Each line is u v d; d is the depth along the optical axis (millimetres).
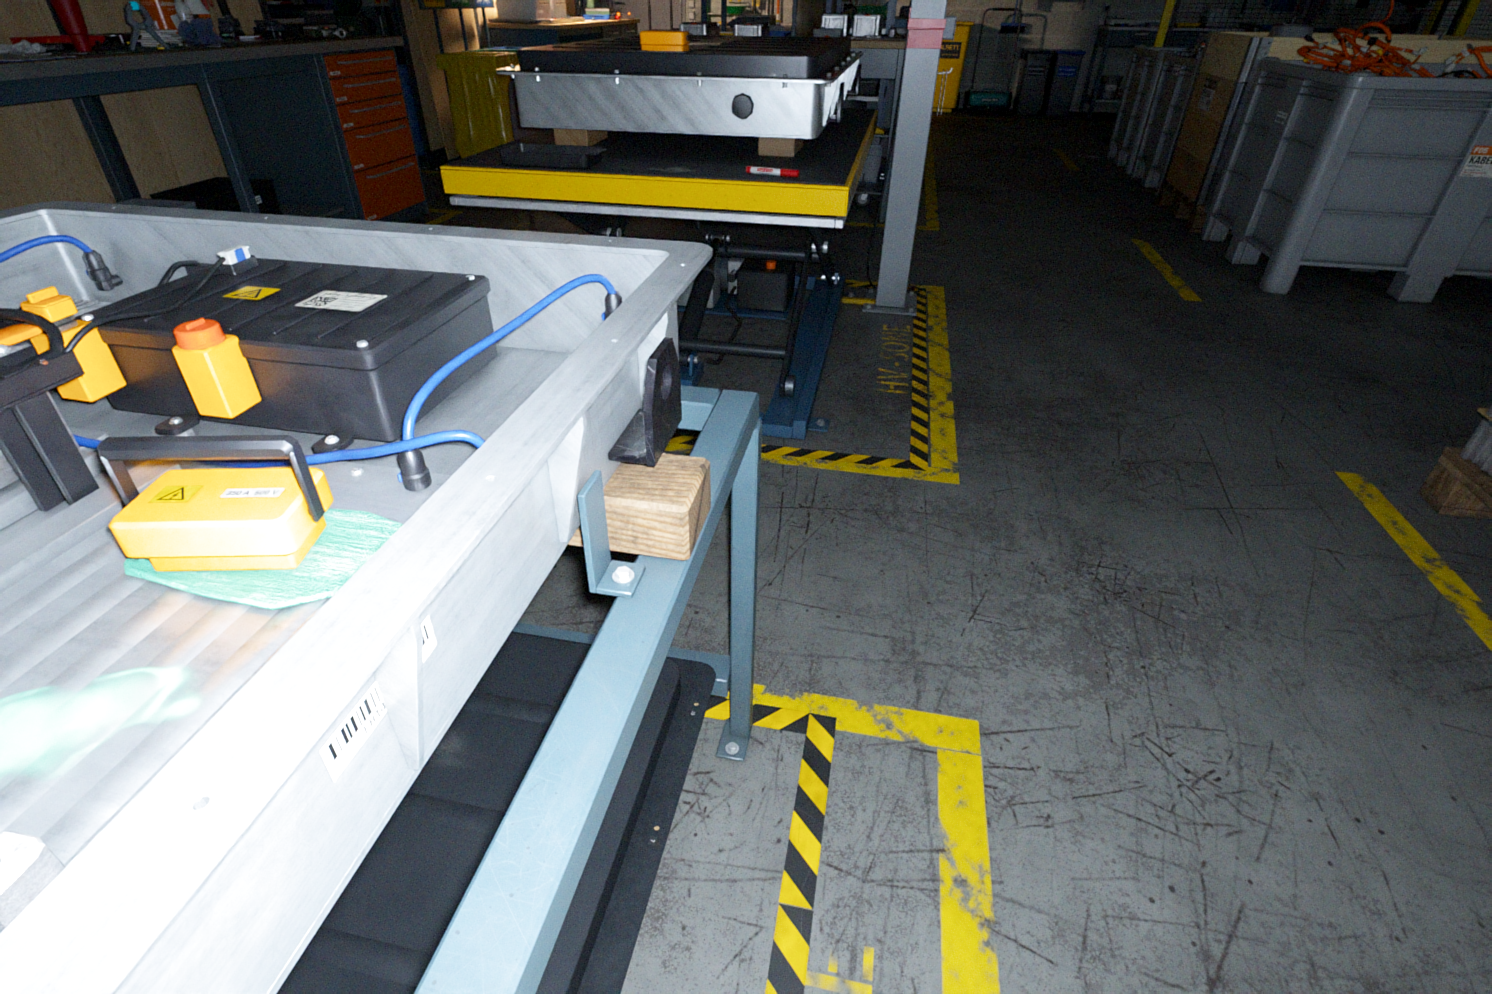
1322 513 1896
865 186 4379
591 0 7159
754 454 974
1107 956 1013
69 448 587
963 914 1057
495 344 836
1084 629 1540
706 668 1187
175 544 497
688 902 1069
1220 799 1214
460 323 761
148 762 399
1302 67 3235
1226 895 1083
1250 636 1526
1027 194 4989
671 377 667
